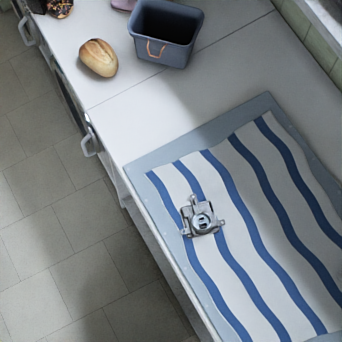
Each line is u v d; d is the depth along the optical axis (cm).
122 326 226.2
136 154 151.1
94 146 205.5
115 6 165.2
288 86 150.2
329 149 142.8
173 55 151.6
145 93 156.6
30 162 257.6
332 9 98.1
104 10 167.7
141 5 150.5
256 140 145.4
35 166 256.5
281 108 148.5
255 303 132.1
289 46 153.9
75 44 165.6
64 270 237.9
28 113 266.2
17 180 255.6
